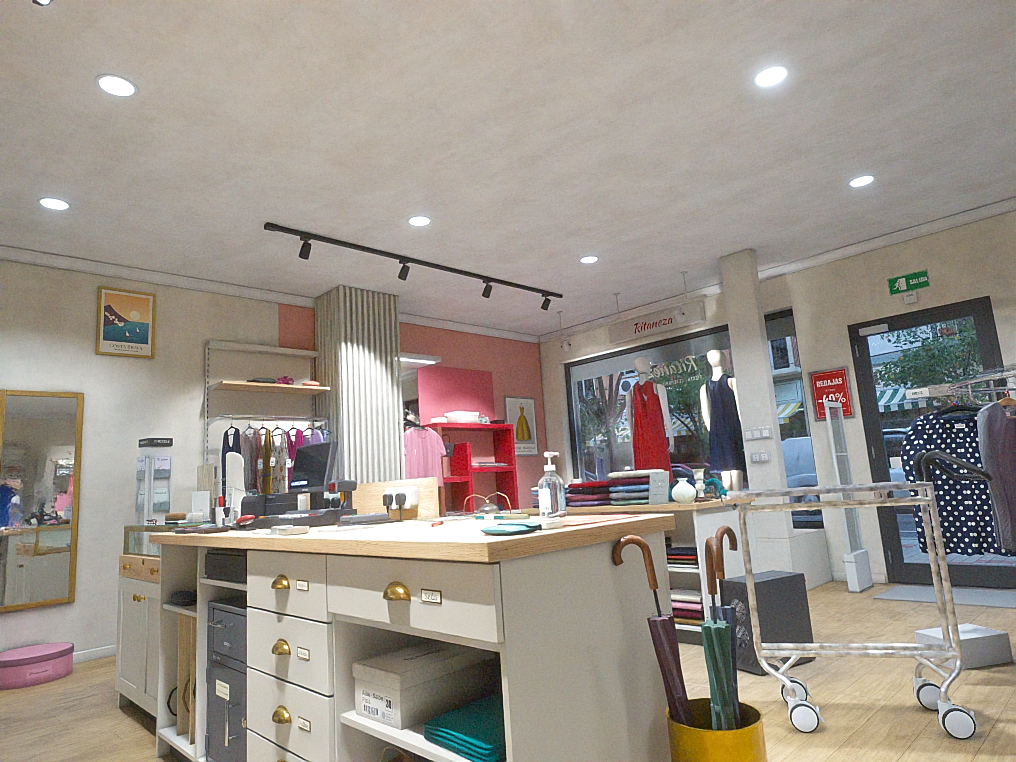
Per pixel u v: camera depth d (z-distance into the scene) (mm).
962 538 2869
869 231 5388
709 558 1385
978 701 2661
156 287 5237
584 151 3764
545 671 1301
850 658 3363
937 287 5238
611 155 3831
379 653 1784
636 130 3574
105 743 2858
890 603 4590
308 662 1752
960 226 5151
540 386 8333
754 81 3187
